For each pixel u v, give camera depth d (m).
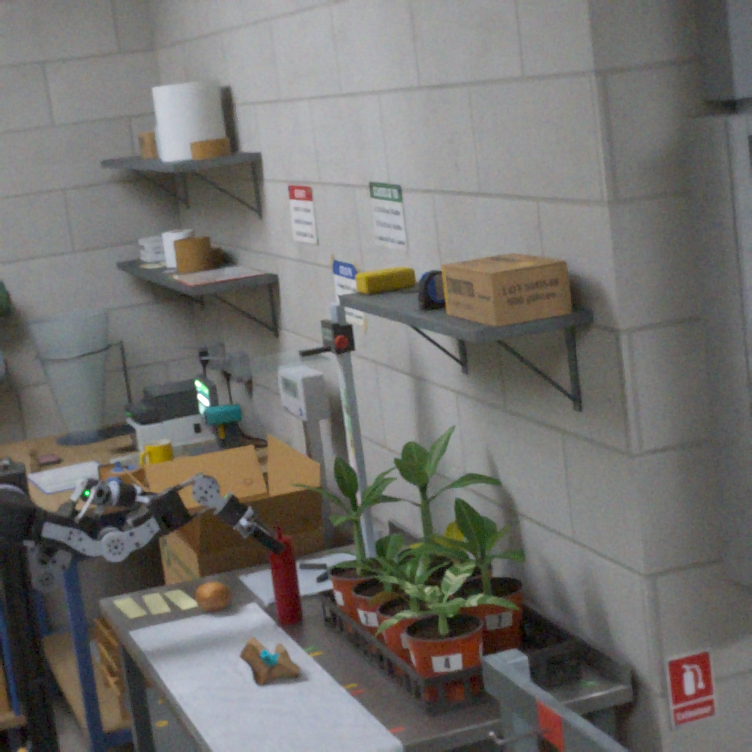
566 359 2.972
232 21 4.668
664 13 2.707
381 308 3.194
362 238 3.927
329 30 3.888
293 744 2.827
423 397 3.720
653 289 2.764
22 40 5.489
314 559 3.876
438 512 3.760
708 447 2.836
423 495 3.374
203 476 3.434
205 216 5.384
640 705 2.933
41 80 5.525
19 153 5.531
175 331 5.780
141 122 5.651
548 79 2.843
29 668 3.493
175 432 5.181
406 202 3.604
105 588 5.812
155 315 5.750
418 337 3.682
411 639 2.917
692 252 2.779
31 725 3.511
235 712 3.007
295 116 4.262
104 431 5.201
